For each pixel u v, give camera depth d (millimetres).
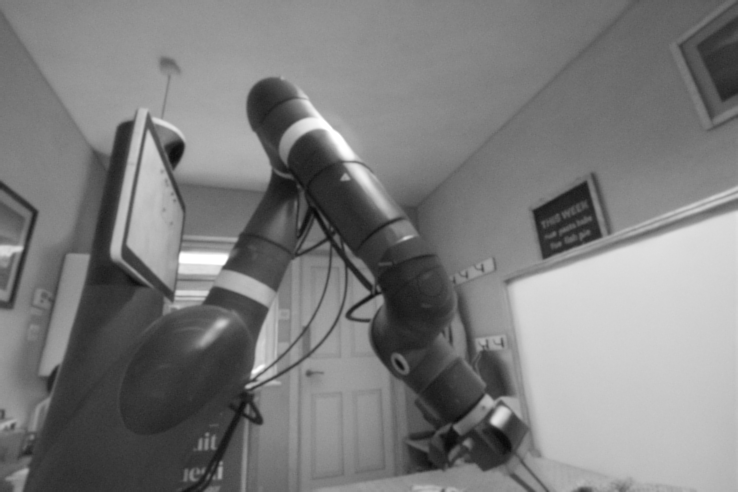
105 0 1477
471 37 1753
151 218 393
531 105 2196
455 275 2871
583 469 990
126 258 323
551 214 1991
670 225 818
